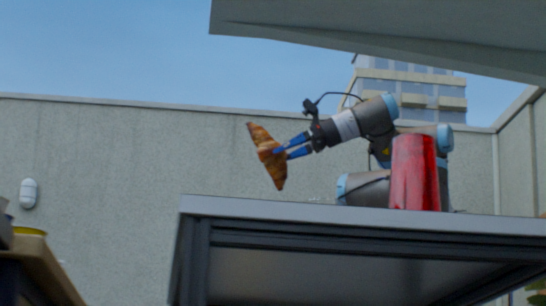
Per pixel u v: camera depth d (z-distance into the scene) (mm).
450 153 7004
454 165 6976
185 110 6881
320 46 4991
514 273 1427
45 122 6734
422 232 1252
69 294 1299
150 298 6408
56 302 1367
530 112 6429
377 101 1899
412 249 1242
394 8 4619
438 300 1815
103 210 6572
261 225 1225
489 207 6898
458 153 7011
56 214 6523
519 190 6510
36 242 1025
